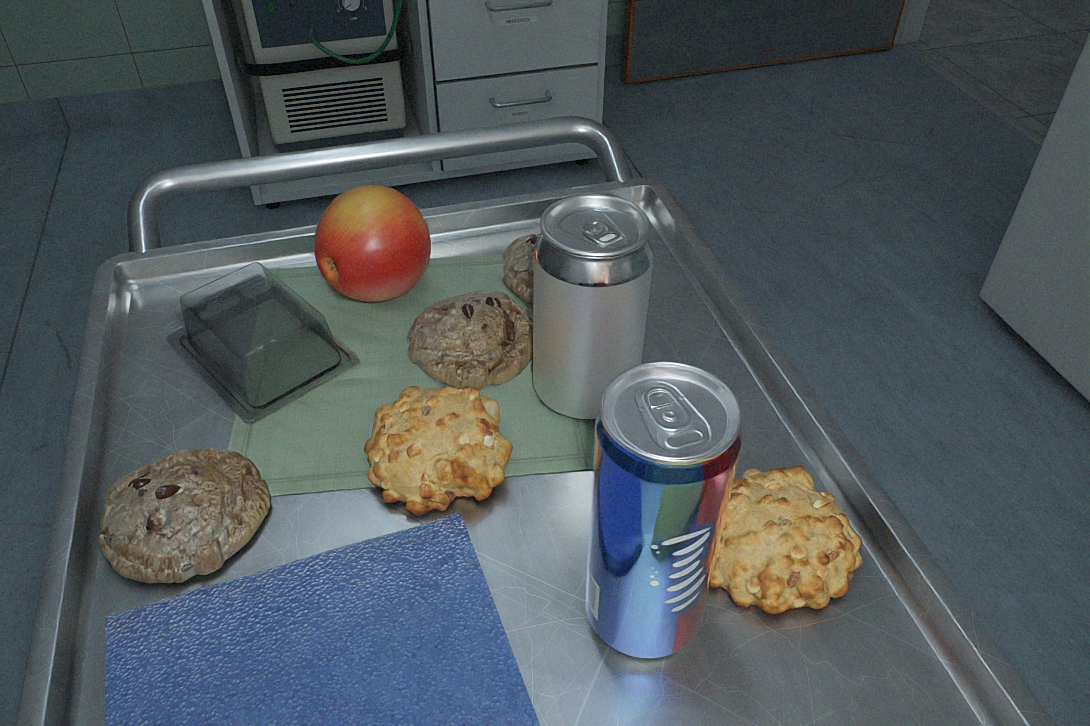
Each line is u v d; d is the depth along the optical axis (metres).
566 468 0.505
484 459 0.484
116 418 0.537
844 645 0.423
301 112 2.226
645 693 0.405
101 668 0.415
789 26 2.745
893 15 2.826
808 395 0.522
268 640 0.410
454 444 0.482
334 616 0.419
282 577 0.436
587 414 0.522
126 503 0.460
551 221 0.479
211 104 2.578
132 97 2.506
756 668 0.414
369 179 2.207
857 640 0.424
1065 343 1.653
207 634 0.413
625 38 2.649
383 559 0.444
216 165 0.669
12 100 2.432
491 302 0.580
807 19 2.747
